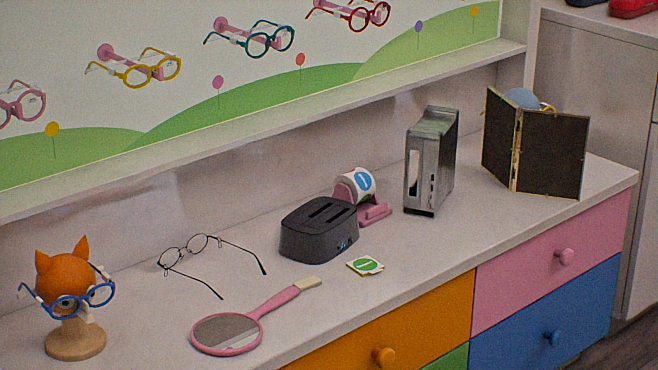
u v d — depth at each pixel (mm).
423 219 2014
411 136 1961
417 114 2252
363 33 2050
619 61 2273
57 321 1672
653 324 2626
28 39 1551
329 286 1783
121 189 1765
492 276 1979
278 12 1878
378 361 1762
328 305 1728
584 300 2279
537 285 2111
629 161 2329
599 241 2236
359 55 2063
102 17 1627
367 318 1727
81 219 1728
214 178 1905
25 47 1552
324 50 1991
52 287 1532
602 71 2314
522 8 2293
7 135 1580
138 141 1756
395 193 2118
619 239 2299
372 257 1876
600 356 2496
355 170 2015
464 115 2371
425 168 1975
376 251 1897
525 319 2123
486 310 2005
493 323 2039
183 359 1582
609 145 2357
